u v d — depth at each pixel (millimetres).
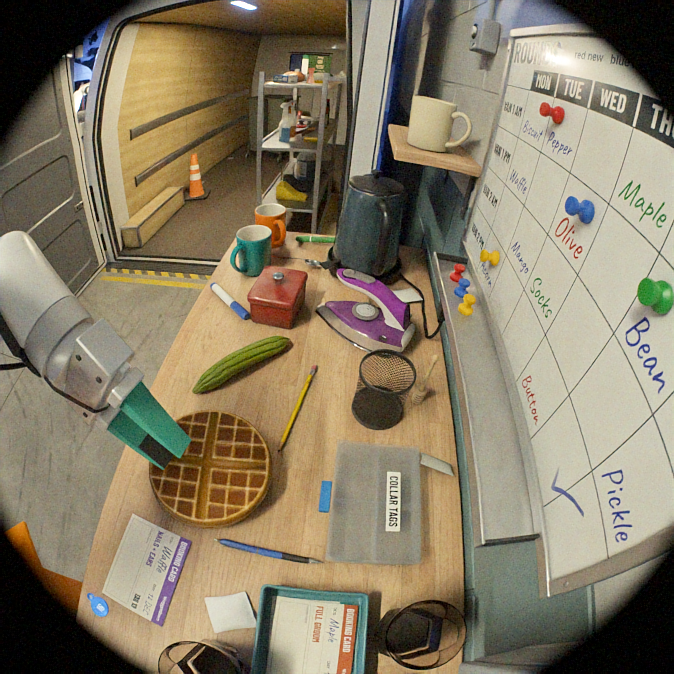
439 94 857
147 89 1992
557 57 230
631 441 161
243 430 467
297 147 1855
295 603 324
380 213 651
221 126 3774
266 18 2217
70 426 1289
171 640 258
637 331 172
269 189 2303
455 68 677
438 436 533
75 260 1839
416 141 540
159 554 343
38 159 1206
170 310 1950
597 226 219
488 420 330
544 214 309
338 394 577
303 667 258
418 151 531
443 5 745
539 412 290
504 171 409
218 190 3312
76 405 255
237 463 431
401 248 943
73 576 792
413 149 538
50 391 1396
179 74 2339
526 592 234
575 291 253
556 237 286
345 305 674
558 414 258
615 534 146
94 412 249
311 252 881
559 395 262
